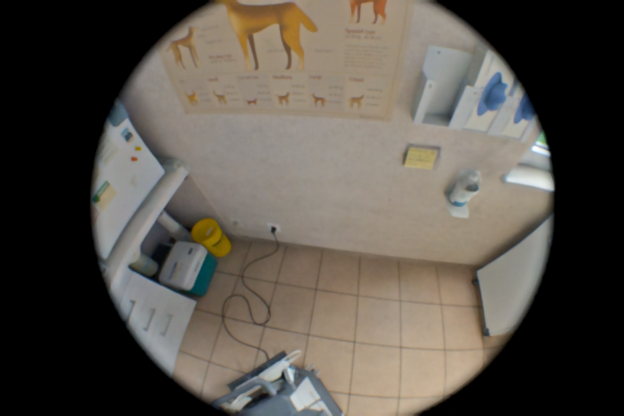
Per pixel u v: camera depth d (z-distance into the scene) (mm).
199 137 854
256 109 710
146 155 811
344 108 661
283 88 636
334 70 570
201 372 1086
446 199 860
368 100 626
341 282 1455
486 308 1175
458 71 505
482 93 484
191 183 1146
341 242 1442
